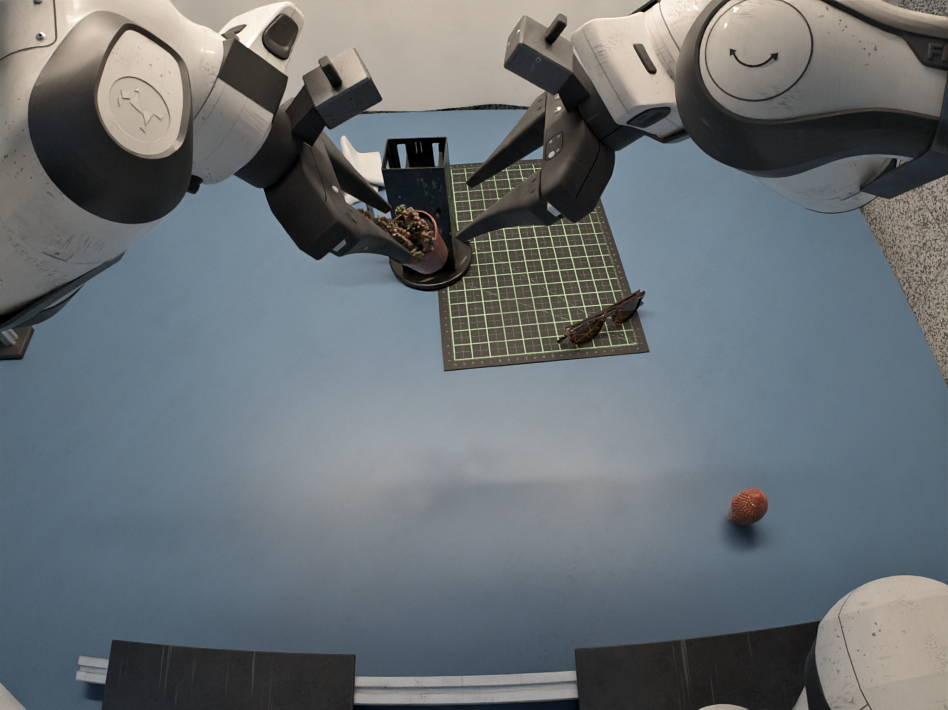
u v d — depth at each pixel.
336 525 0.728
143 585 0.677
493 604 0.676
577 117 0.411
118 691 0.574
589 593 0.682
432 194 0.808
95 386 0.836
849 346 0.875
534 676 0.604
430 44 1.078
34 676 0.604
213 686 0.585
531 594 0.682
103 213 0.237
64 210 0.229
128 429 0.797
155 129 0.249
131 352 0.870
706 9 0.252
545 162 0.415
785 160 0.243
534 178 0.428
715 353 0.868
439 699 0.591
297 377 0.846
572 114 0.418
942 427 0.793
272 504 0.741
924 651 0.259
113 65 0.232
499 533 0.723
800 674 0.587
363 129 1.167
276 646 0.645
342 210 0.400
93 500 0.737
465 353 0.865
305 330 0.891
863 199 0.322
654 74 0.342
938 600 0.275
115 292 0.938
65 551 0.696
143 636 0.643
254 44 0.339
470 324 0.894
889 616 0.281
